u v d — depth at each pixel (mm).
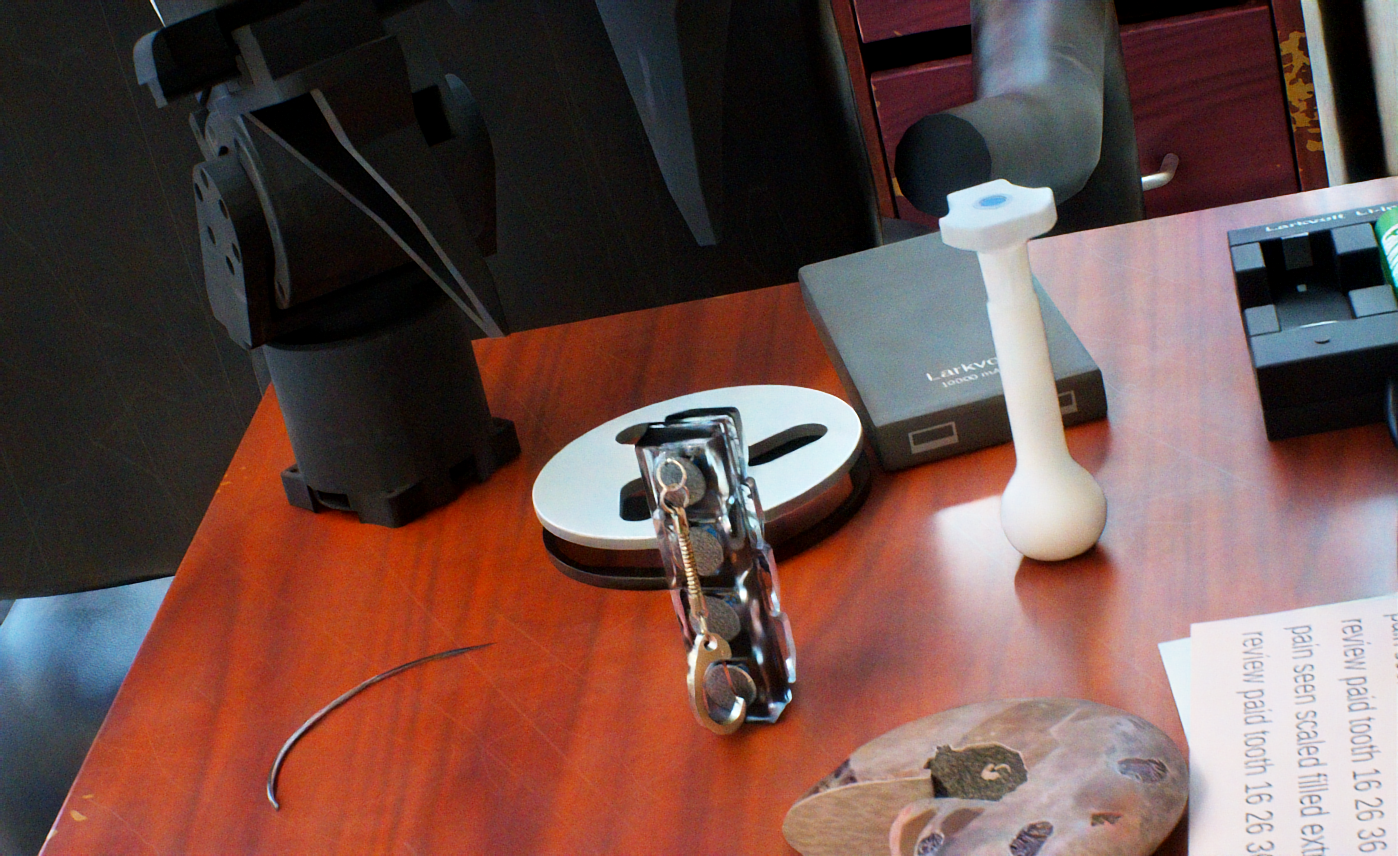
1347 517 805
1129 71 1939
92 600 1451
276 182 871
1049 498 808
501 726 803
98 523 1273
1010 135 1206
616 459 900
